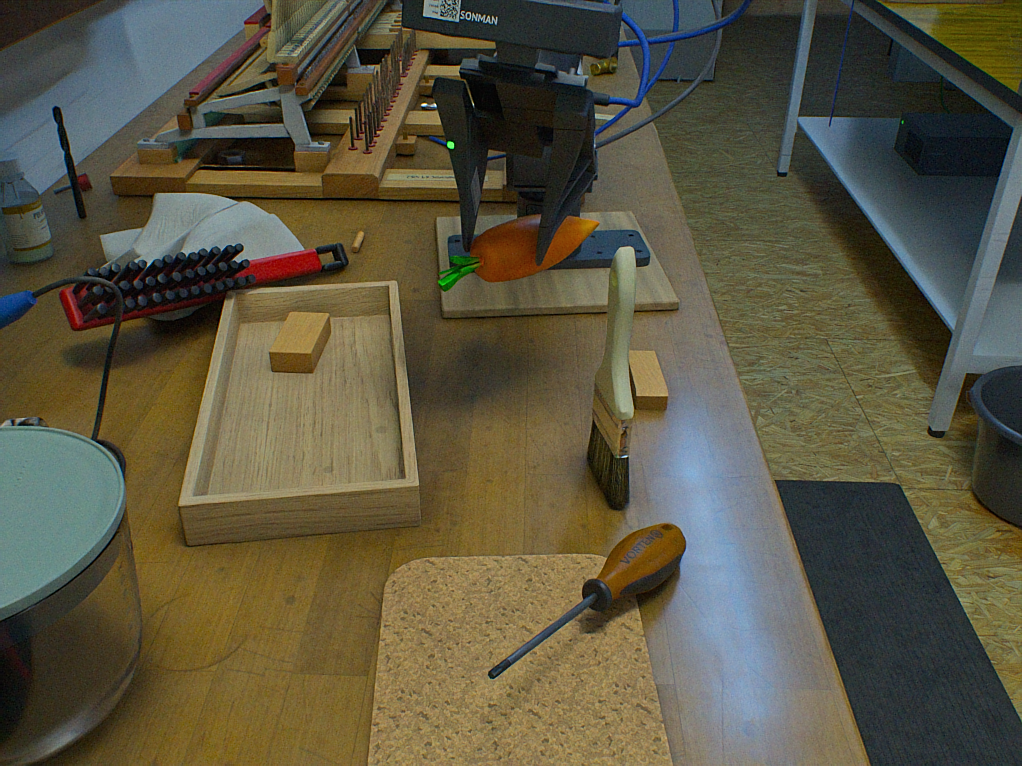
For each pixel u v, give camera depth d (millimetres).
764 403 2396
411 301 902
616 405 607
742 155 4001
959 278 2481
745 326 2737
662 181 1178
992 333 2233
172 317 841
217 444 698
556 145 606
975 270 2062
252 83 1115
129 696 511
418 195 1110
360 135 1217
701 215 3441
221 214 925
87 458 483
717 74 5117
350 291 852
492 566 593
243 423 722
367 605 568
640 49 4902
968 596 1829
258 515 605
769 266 3079
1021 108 1864
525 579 583
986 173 3122
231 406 741
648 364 792
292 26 1164
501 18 539
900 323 2757
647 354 814
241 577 587
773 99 4715
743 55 5478
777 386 2464
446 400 757
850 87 4907
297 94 1095
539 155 679
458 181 641
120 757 479
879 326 2741
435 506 646
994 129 3131
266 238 929
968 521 2016
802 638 548
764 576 591
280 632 550
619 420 609
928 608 1794
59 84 1182
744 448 704
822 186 3696
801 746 486
